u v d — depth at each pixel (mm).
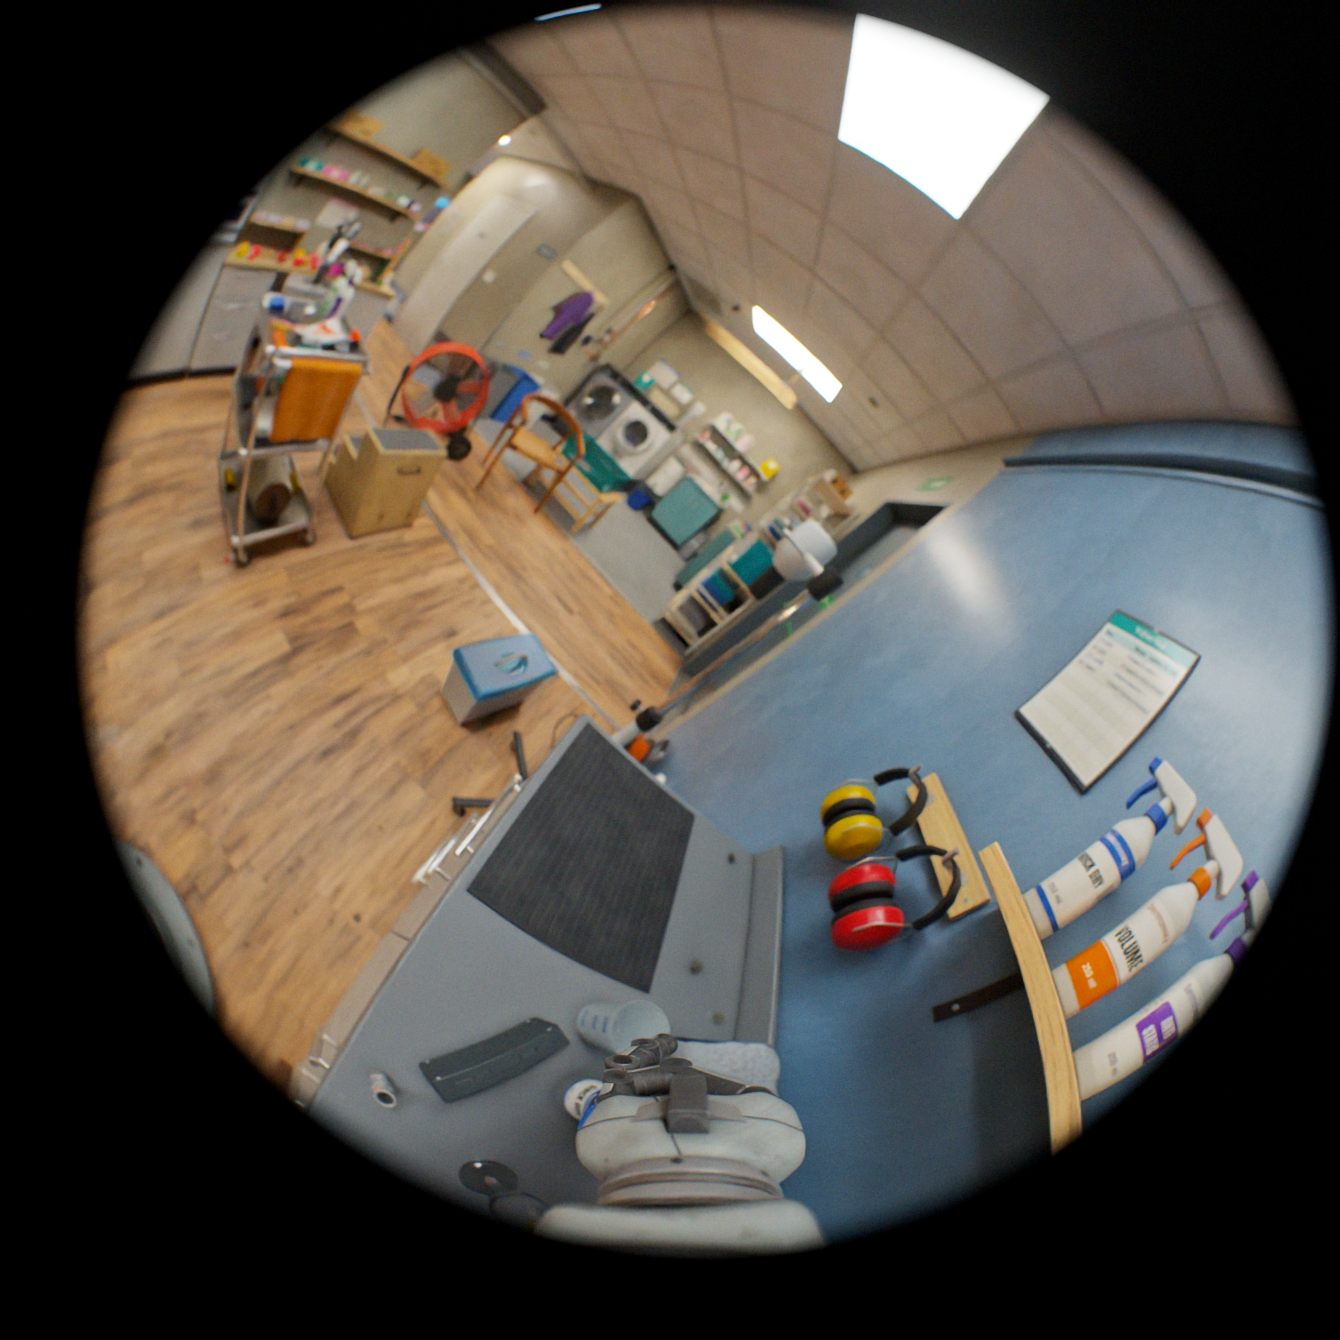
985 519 1025
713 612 3000
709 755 1310
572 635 2116
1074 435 787
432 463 1278
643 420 4088
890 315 1356
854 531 2370
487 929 253
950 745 559
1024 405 1028
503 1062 115
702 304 3588
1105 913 133
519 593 1948
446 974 179
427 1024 118
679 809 626
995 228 385
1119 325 279
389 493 1157
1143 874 119
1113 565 427
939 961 263
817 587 703
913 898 378
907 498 1933
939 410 1756
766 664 1634
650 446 4213
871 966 325
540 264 1947
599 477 2723
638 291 3050
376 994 108
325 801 577
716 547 3700
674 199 1453
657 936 395
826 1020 281
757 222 1300
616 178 1388
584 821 460
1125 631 336
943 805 459
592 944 325
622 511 4274
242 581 544
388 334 2083
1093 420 678
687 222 1740
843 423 3568
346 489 1029
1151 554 331
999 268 535
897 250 856
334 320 436
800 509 2588
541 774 463
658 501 4844
